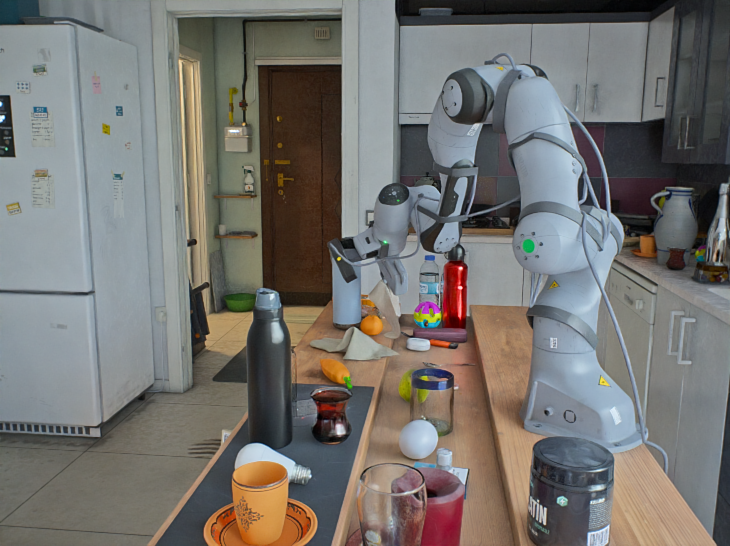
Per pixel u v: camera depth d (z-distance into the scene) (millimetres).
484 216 3842
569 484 767
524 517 877
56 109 2741
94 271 2926
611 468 777
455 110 1213
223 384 3800
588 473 762
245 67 5403
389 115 3287
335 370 1369
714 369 1899
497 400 1297
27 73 2727
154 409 3421
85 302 2880
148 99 3404
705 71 2690
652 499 925
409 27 3564
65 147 2765
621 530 848
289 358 1060
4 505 2479
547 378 1150
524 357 1576
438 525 783
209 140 5394
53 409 2989
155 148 3446
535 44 3510
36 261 2871
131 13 3336
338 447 1078
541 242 1052
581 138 3876
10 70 2733
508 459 1044
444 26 3544
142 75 3385
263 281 5742
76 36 2748
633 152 3858
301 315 5436
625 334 2773
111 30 3362
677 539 829
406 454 1100
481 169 3969
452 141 1372
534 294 1166
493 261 3468
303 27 5344
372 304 2079
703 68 2707
